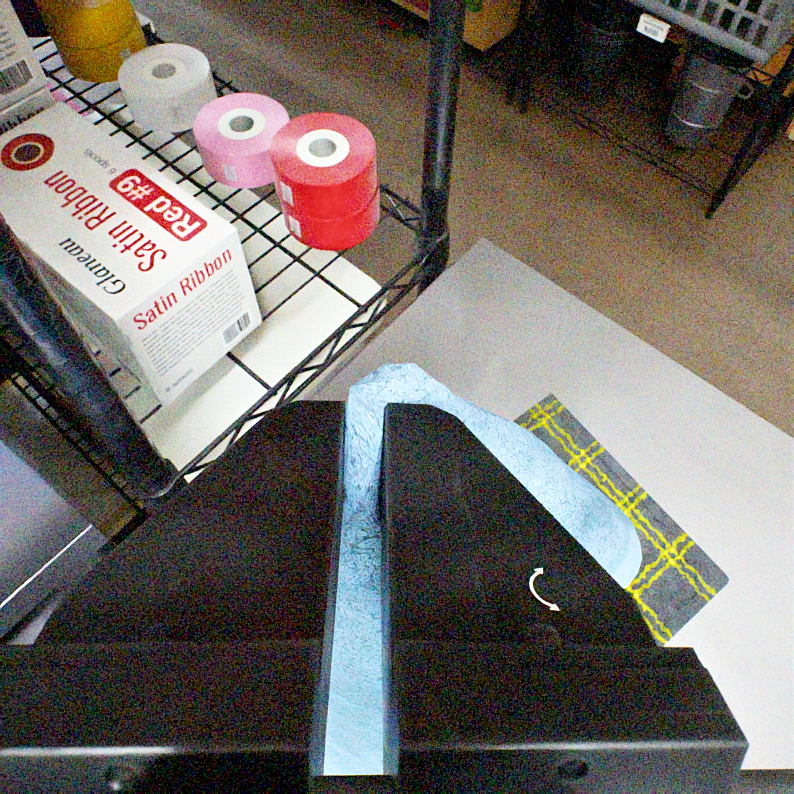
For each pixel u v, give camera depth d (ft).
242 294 1.654
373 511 0.463
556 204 6.160
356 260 5.734
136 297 1.392
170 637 0.231
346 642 0.565
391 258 5.759
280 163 1.769
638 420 1.606
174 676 0.214
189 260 1.448
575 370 1.673
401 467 0.380
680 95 5.799
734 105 6.942
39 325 1.017
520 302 1.777
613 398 1.635
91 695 0.206
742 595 1.400
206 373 2.234
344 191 1.767
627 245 5.930
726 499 1.509
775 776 0.239
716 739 0.207
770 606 1.390
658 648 0.241
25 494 1.213
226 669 0.218
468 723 0.206
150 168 1.588
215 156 1.964
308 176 1.748
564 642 0.269
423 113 6.755
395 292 5.570
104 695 0.206
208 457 2.079
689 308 5.590
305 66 7.080
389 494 0.354
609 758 0.205
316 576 0.293
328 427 0.416
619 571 0.720
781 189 6.365
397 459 0.387
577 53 6.173
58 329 1.051
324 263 2.496
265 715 0.204
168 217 1.510
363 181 1.791
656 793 0.213
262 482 0.357
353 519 0.446
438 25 1.441
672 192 6.293
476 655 0.231
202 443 2.103
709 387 1.661
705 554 1.429
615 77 6.261
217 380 2.222
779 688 1.310
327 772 1.166
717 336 5.452
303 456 0.384
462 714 0.209
